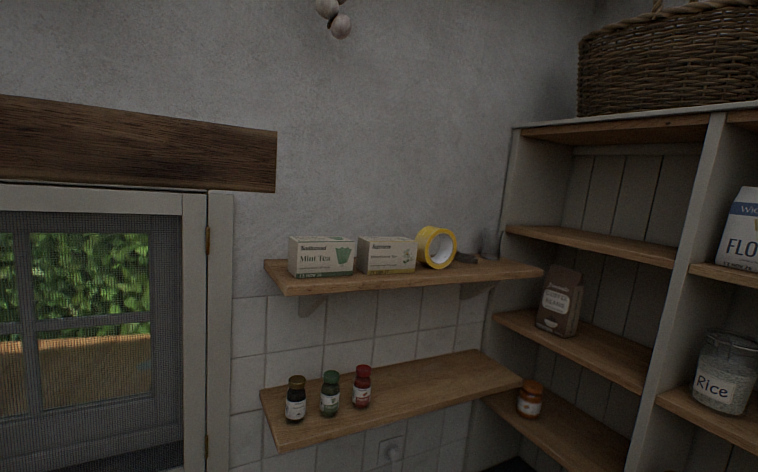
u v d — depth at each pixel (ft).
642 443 2.710
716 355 2.441
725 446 2.991
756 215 2.297
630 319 3.616
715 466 3.048
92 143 2.195
